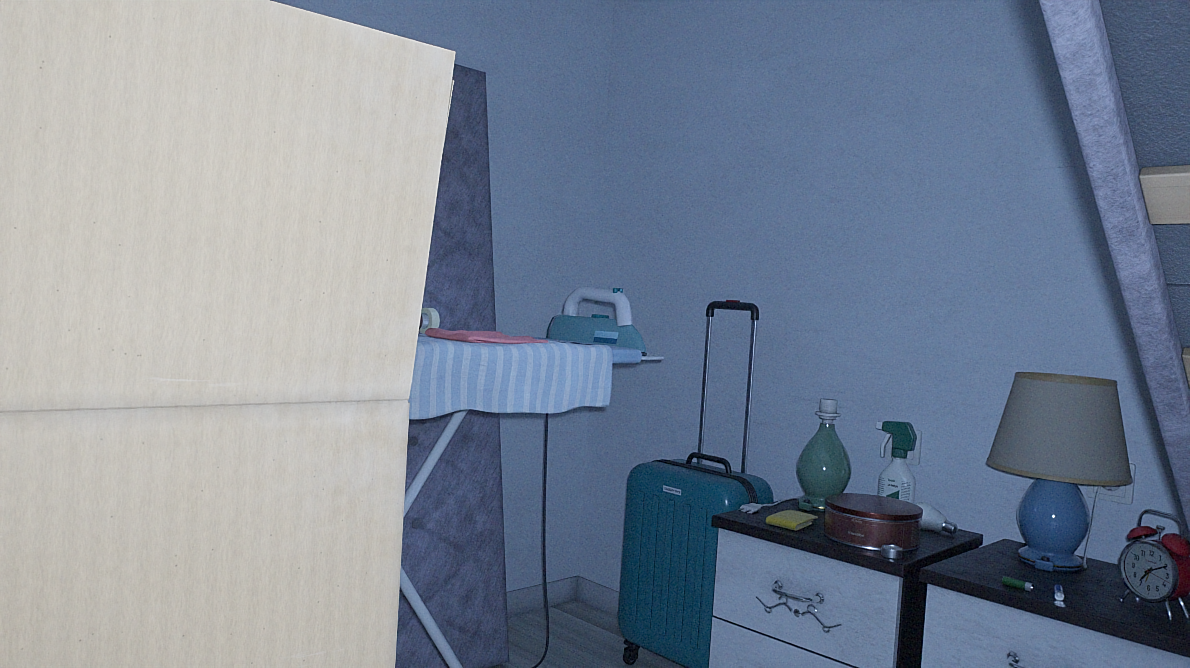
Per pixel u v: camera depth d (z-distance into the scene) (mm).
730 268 2485
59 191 272
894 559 1689
